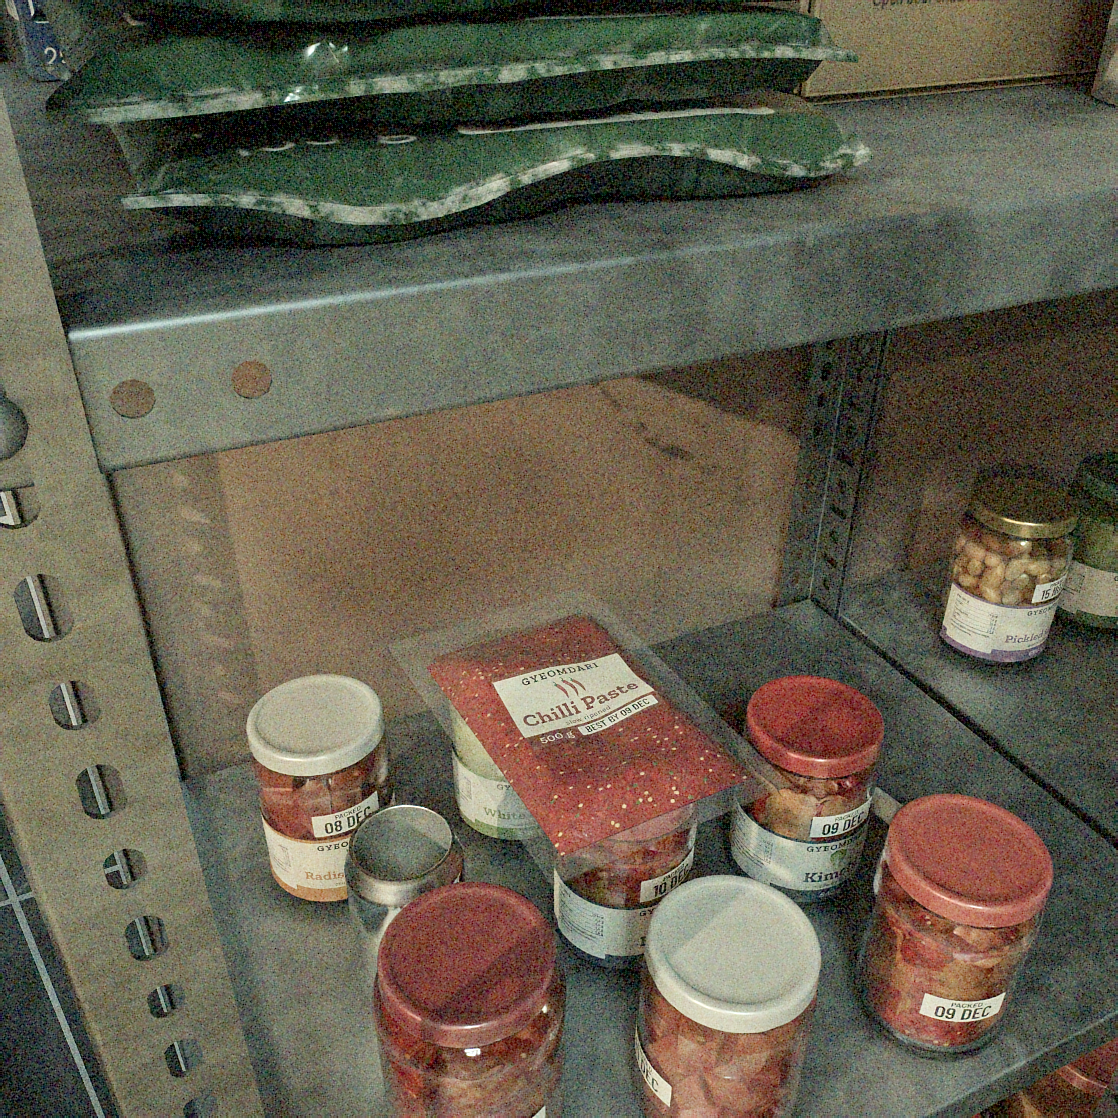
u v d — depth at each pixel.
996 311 0.940
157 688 0.733
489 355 0.229
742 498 0.917
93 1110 0.924
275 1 0.205
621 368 0.246
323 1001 0.620
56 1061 0.877
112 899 0.254
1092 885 0.694
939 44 0.413
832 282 0.260
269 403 0.213
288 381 0.213
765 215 0.260
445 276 0.218
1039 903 0.527
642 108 0.269
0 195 0.173
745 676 0.883
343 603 0.791
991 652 0.882
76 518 0.205
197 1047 0.595
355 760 0.625
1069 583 0.924
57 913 0.249
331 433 0.720
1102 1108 0.792
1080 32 0.443
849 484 0.894
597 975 0.636
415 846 0.622
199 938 0.272
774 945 0.502
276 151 0.228
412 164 0.238
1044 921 0.669
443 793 0.766
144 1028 0.279
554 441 0.803
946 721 0.834
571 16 0.246
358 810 0.642
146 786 0.242
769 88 0.269
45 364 0.189
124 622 0.220
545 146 0.247
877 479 0.979
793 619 0.954
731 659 0.903
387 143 0.239
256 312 0.203
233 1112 0.311
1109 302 0.999
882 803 0.736
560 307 0.231
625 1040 0.599
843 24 0.389
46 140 0.345
